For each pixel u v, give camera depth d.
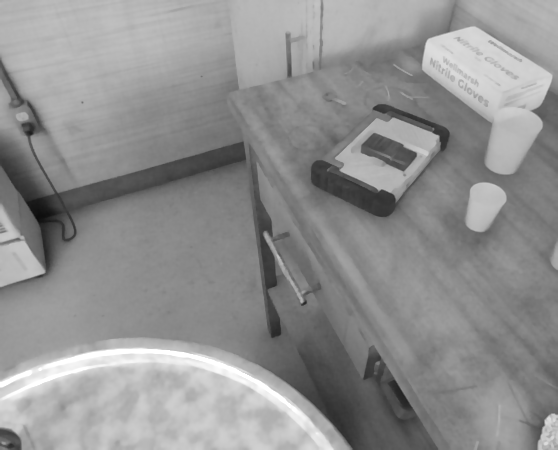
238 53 1.589
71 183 1.877
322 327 1.292
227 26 1.719
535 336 0.584
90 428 0.566
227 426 0.568
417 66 0.999
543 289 0.630
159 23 1.610
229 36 1.748
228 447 0.553
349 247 0.675
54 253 1.809
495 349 0.572
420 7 1.078
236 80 1.883
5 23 1.420
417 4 1.069
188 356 0.603
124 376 0.609
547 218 0.715
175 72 1.752
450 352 0.569
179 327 1.605
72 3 1.460
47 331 1.590
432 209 0.726
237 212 1.958
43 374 0.595
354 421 1.127
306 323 1.300
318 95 0.925
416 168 0.752
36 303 1.662
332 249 0.672
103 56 1.604
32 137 1.686
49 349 1.547
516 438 0.504
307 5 0.989
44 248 1.824
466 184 0.763
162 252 1.816
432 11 1.100
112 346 0.607
